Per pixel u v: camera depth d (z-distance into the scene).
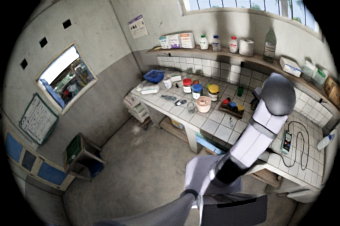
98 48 1.173
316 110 0.236
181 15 0.670
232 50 0.555
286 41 0.263
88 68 1.189
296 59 0.269
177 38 0.779
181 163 1.315
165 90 1.048
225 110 0.671
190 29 0.740
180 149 1.460
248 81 0.717
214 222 0.137
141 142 1.710
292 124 0.411
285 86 0.103
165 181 1.191
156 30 0.969
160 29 0.928
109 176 1.371
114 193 1.151
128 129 1.991
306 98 0.311
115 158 1.600
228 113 0.668
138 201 1.041
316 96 0.212
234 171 0.224
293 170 0.241
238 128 0.579
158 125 1.713
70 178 1.292
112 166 1.498
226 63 0.764
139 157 1.525
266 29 0.328
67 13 0.464
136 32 1.175
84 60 1.084
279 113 0.122
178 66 1.206
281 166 0.309
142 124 1.832
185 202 0.165
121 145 1.766
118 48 1.423
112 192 1.164
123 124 2.121
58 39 0.597
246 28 0.433
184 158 1.353
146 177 1.279
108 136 1.916
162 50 0.942
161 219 0.061
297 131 0.359
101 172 1.443
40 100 0.671
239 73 0.736
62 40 0.660
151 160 1.449
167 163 1.363
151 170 1.340
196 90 0.772
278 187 0.456
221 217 0.141
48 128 0.861
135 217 0.051
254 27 0.385
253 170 0.593
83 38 0.909
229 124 0.618
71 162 0.984
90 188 1.221
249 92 0.739
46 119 0.814
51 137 0.927
